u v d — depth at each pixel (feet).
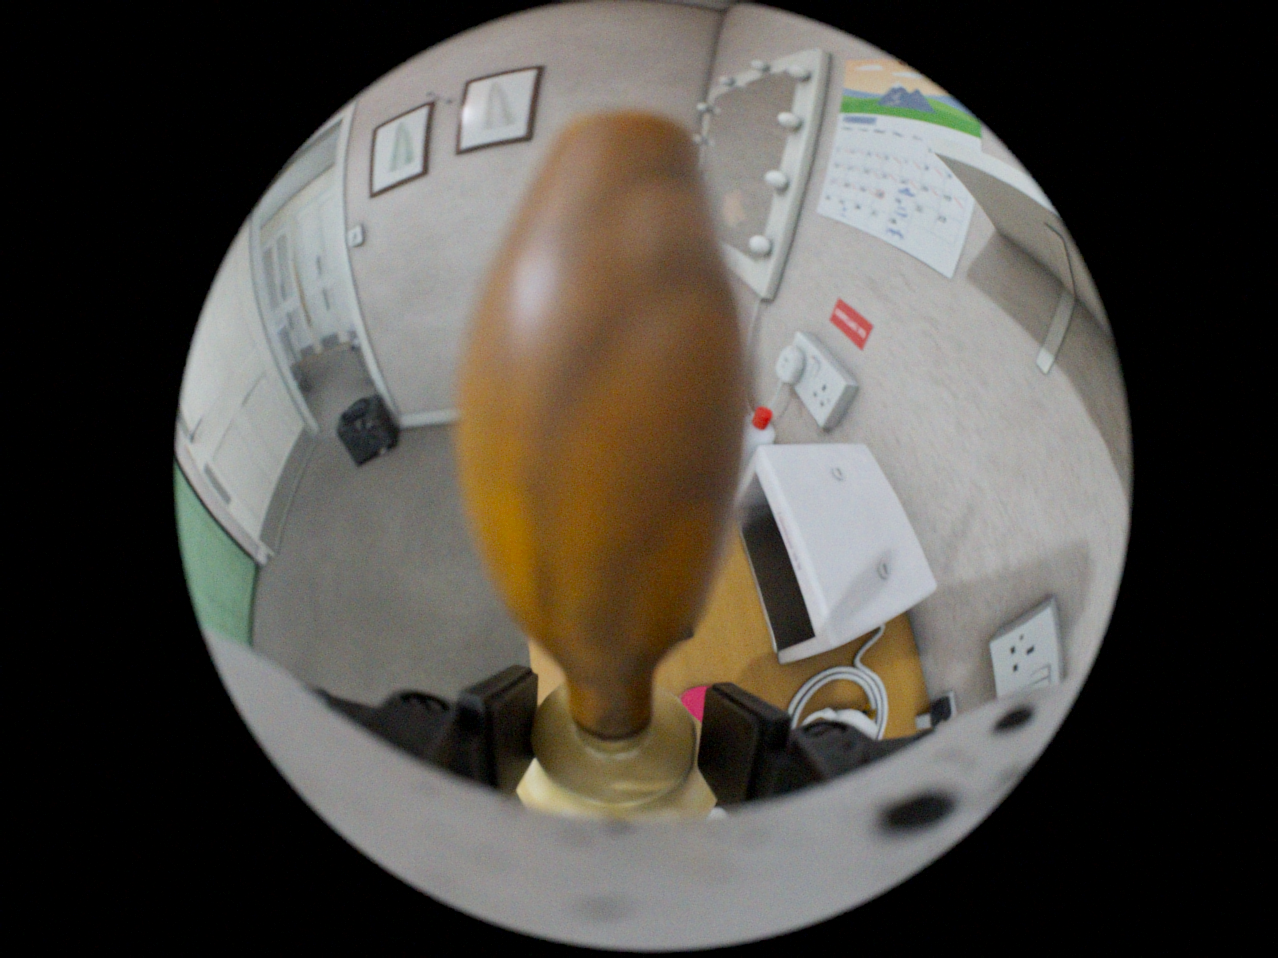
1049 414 0.332
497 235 2.971
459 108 1.144
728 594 0.991
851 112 0.510
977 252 0.428
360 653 2.398
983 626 0.556
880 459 1.194
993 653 0.421
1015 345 0.423
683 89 1.604
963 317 0.621
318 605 2.500
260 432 2.273
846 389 1.280
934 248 0.619
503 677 0.187
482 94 1.075
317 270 4.307
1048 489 0.355
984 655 0.503
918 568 0.752
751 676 0.817
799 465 0.958
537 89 1.292
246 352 1.399
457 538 3.846
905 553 0.785
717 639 0.891
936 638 0.776
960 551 0.743
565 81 1.298
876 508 0.888
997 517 0.582
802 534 0.797
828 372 1.354
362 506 3.768
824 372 1.383
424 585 3.319
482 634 3.129
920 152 0.365
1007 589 0.487
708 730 0.217
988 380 0.583
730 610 0.956
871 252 0.966
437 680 2.597
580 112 1.790
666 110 1.904
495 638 3.137
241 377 1.410
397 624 2.872
